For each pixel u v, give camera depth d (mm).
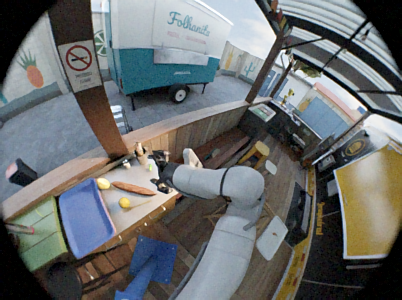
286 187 2106
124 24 895
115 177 610
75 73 207
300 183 2320
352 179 968
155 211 682
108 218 423
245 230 123
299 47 1556
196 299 64
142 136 767
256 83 1608
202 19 1567
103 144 504
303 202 1763
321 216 1254
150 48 1504
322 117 5826
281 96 6027
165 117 2532
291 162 2786
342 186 1087
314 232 1147
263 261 1074
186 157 282
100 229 383
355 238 442
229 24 2049
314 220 1336
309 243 1061
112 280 569
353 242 434
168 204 820
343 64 939
